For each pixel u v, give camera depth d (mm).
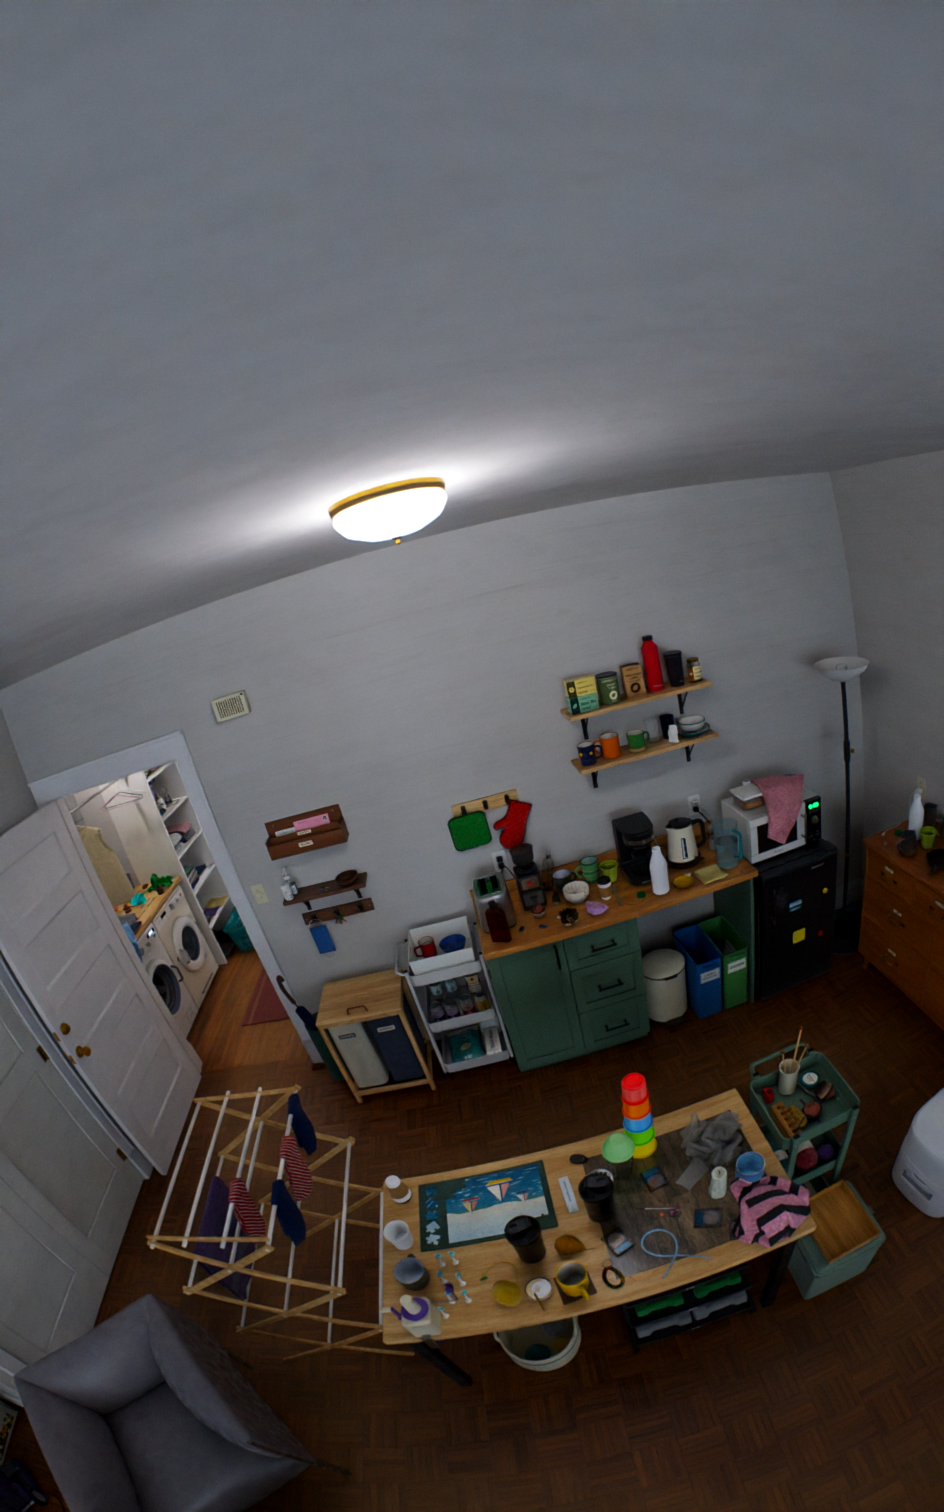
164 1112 2776
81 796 4193
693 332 546
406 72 134
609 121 182
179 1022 3733
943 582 2065
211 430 549
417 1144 2594
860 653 2873
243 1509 684
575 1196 1471
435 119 172
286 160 181
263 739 2769
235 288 293
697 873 2711
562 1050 2842
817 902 2710
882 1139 1805
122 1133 2477
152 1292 1776
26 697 2577
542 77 145
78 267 200
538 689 2816
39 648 1717
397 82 140
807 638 2851
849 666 2632
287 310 349
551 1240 1339
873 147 166
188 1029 3819
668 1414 1065
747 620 2799
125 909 3916
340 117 158
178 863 4425
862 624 2779
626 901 2690
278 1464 830
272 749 2787
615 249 341
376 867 3005
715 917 3136
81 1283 1637
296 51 107
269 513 1099
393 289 360
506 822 2943
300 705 2739
